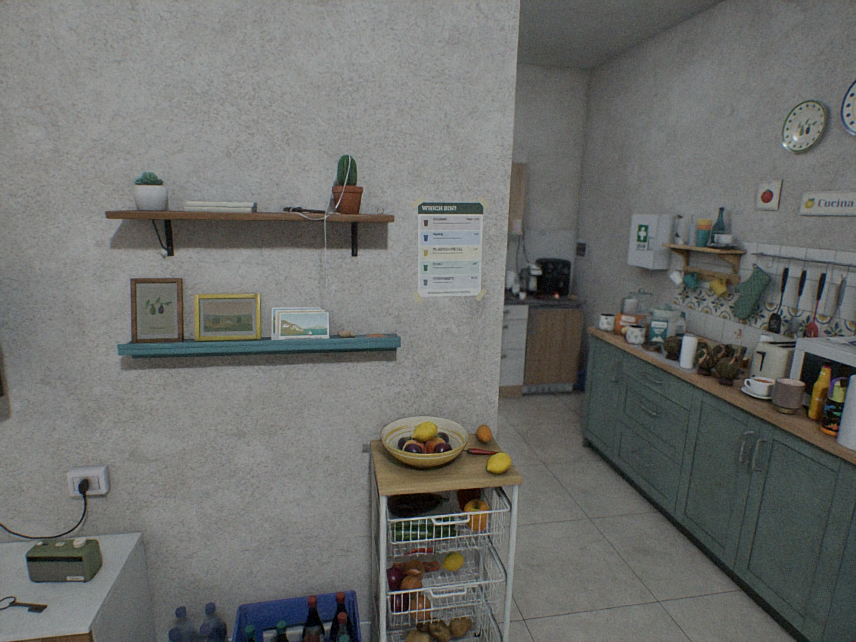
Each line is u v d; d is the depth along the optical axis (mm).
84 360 1520
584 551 2472
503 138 1593
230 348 1486
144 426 1597
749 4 2778
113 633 1425
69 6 1315
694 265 3242
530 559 2409
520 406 4262
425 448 1554
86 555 1412
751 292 2720
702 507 2389
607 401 3201
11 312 1455
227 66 1412
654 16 3216
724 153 2985
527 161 4571
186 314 1543
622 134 4016
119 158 1416
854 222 2250
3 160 1367
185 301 1534
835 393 1774
